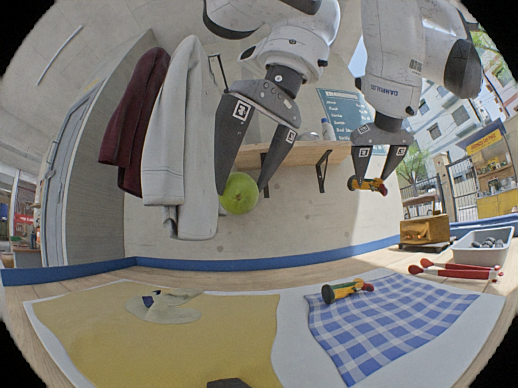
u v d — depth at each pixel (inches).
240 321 9.02
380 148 29.01
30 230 25.94
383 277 11.46
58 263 12.56
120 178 12.25
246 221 27.69
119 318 6.56
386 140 7.79
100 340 3.50
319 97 31.89
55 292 5.19
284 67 5.84
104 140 9.39
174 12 22.20
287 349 5.73
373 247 24.09
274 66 6.03
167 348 5.21
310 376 3.54
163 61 15.44
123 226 28.60
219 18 4.91
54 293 4.93
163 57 15.13
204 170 19.37
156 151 9.63
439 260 9.60
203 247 27.19
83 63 21.42
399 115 5.33
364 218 26.67
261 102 6.23
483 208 36.57
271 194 28.32
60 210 13.41
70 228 14.14
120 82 23.04
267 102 6.42
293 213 27.56
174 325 7.74
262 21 5.01
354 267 18.34
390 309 6.38
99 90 18.22
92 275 13.99
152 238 27.85
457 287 4.12
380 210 26.71
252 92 5.65
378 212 26.67
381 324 5.42
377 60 4.23
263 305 11.41
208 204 19.27
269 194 28.34
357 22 21.18
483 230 5.40
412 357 2.07
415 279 8.41
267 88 5.98
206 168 20.65
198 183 16.65
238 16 4.52
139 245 27.69
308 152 23.29
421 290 6.45
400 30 2.07
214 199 21.19
